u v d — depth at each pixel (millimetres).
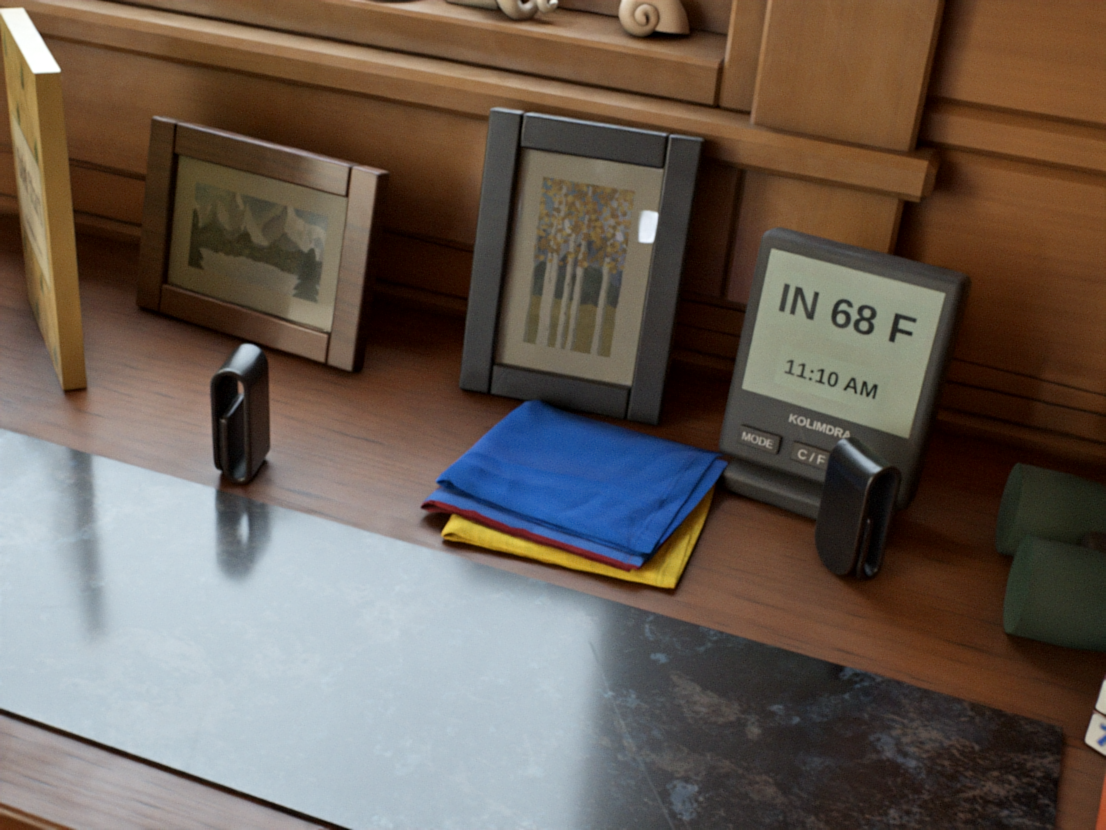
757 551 759
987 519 803
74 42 967
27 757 590
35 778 580
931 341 744
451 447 831
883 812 594
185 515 747
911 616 718
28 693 620
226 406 772
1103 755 637
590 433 832
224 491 770
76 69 992
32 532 725
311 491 780
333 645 663
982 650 698
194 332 936
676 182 823
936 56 804
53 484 764
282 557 721
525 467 792
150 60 968
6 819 565
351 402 869
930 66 791
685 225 828
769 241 772
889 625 710
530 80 883
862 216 837
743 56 844
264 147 889
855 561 730
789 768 613
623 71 874
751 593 726
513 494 765
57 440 808
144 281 950
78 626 662
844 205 838
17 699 617
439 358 928
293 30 942
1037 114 799
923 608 725
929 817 593
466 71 891
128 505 752
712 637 688
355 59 898
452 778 593
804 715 643
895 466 712
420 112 913
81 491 760
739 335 919
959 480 839
